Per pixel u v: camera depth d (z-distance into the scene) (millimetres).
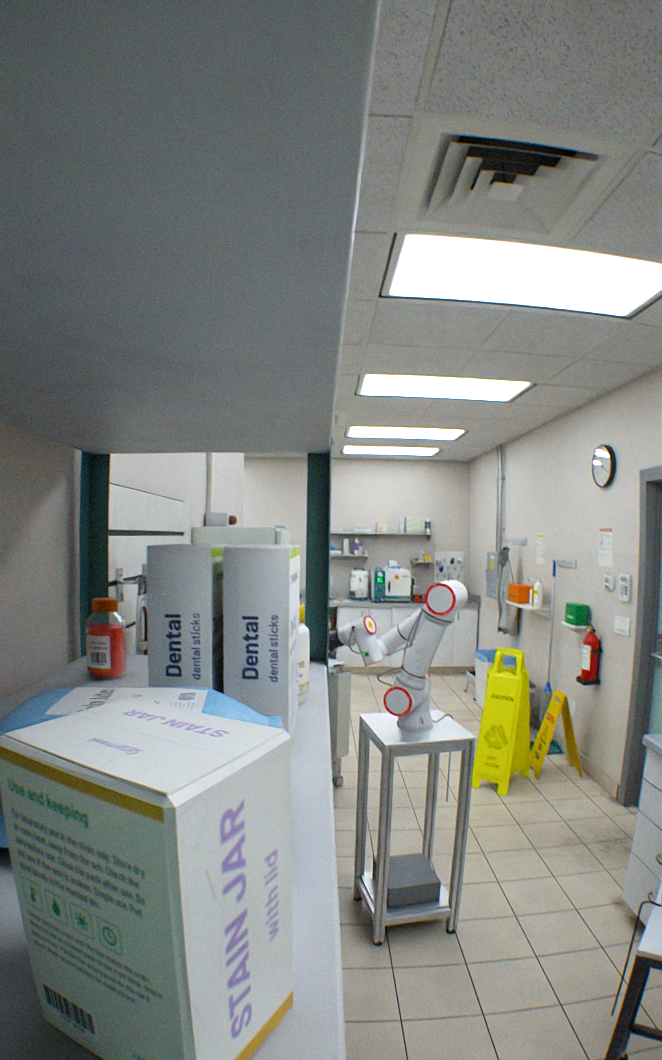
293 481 7673
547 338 2750
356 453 7269
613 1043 1059
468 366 3341
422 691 2172
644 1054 1371
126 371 380
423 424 5213
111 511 876
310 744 463
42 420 536
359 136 140
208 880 133
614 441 3656
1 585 580
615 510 3664
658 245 1676
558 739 4448
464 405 4381
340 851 2950
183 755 147
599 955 1939
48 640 695
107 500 792
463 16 854
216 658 458
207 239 201
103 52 102
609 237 1681
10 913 213
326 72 114
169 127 134
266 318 287
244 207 179
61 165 146
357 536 7690
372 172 1451
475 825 3212
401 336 2870
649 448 3205
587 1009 1643
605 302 2249
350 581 7491
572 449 4360
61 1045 145
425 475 7664
